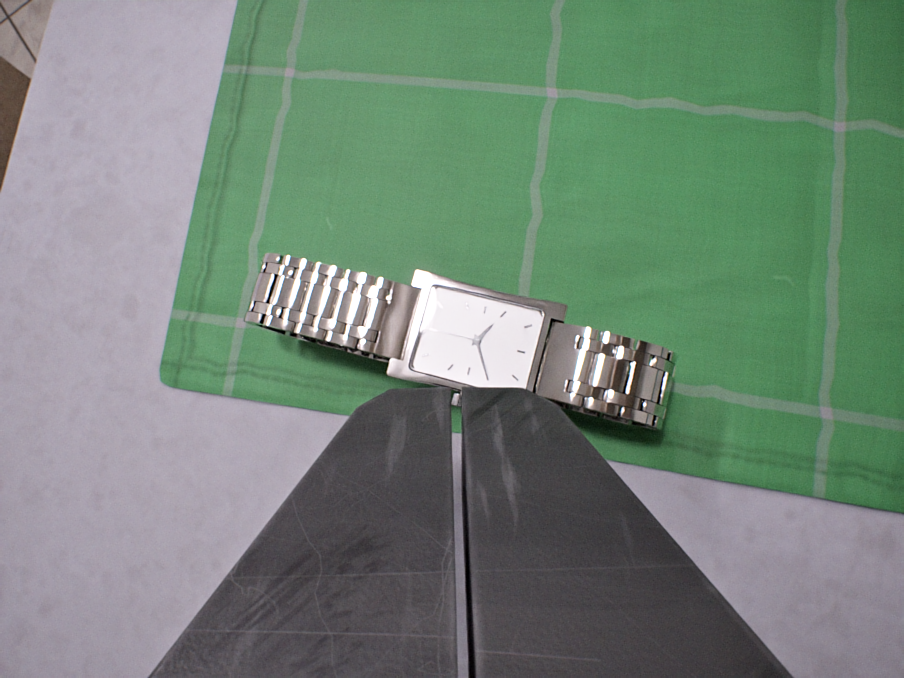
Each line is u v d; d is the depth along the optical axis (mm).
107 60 174
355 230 157
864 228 142
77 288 165
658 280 146
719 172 148
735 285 144
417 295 131
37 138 173
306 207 159
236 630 64
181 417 156
